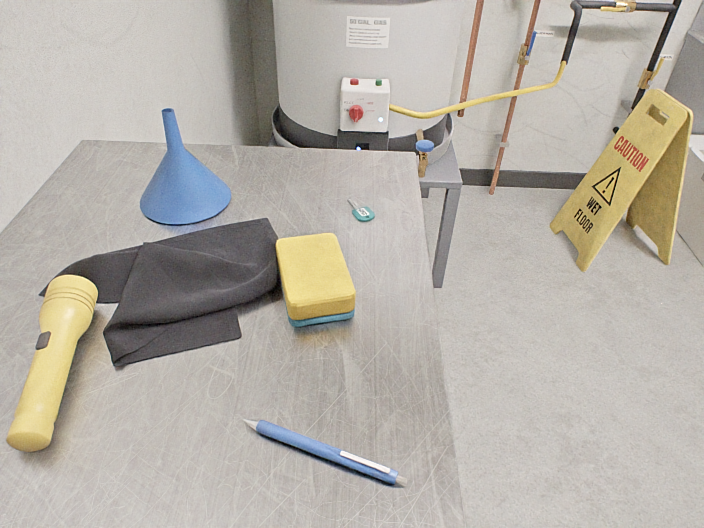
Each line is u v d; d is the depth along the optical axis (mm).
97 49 842
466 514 1278
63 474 400
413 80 1458
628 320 1792
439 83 1534
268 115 2227
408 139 1576
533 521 1270
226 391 461
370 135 1520
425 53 1425
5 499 385
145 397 454
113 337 491
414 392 466
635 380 1600
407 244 626
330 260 547
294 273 530
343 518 382
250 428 435
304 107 1548
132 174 726
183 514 380
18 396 451
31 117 678
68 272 562
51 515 377
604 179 1923
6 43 625
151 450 417
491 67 2072
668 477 1366
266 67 2094
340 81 1440
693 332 1758
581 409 1516
